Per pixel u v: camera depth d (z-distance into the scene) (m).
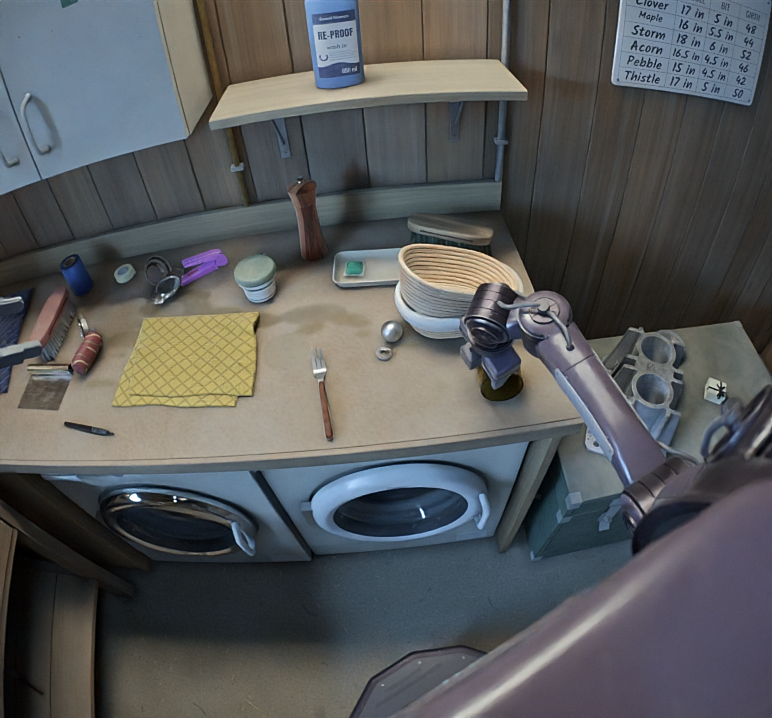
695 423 1.221
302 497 1.196
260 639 1.389
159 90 0.744
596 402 0.536
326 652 1.362
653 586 0.104
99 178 1.084
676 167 1.211
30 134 0.701
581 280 1.534
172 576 1.529
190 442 0.873
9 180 0.800
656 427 1.094
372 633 1.403
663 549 0.114
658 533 0.204
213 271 1.186
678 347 1.175
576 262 1.473
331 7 0.745
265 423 0.895
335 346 1.006
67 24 0.595
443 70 0.922
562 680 0.092
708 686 0.082
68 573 1.293
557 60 0.980
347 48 0.814
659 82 1.002
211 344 1.016
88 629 1.151
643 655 0.092
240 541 1.136
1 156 0.715
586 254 1.450
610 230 1.383
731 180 1.240
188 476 1.037
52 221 1.147
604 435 0.520
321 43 0.799
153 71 0.713
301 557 1.529
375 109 1.061
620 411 0.518
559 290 1.566
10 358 0.463
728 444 0.206
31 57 0.618
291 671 1.316
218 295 1.127
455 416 0.885
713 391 1.240
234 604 1.470
